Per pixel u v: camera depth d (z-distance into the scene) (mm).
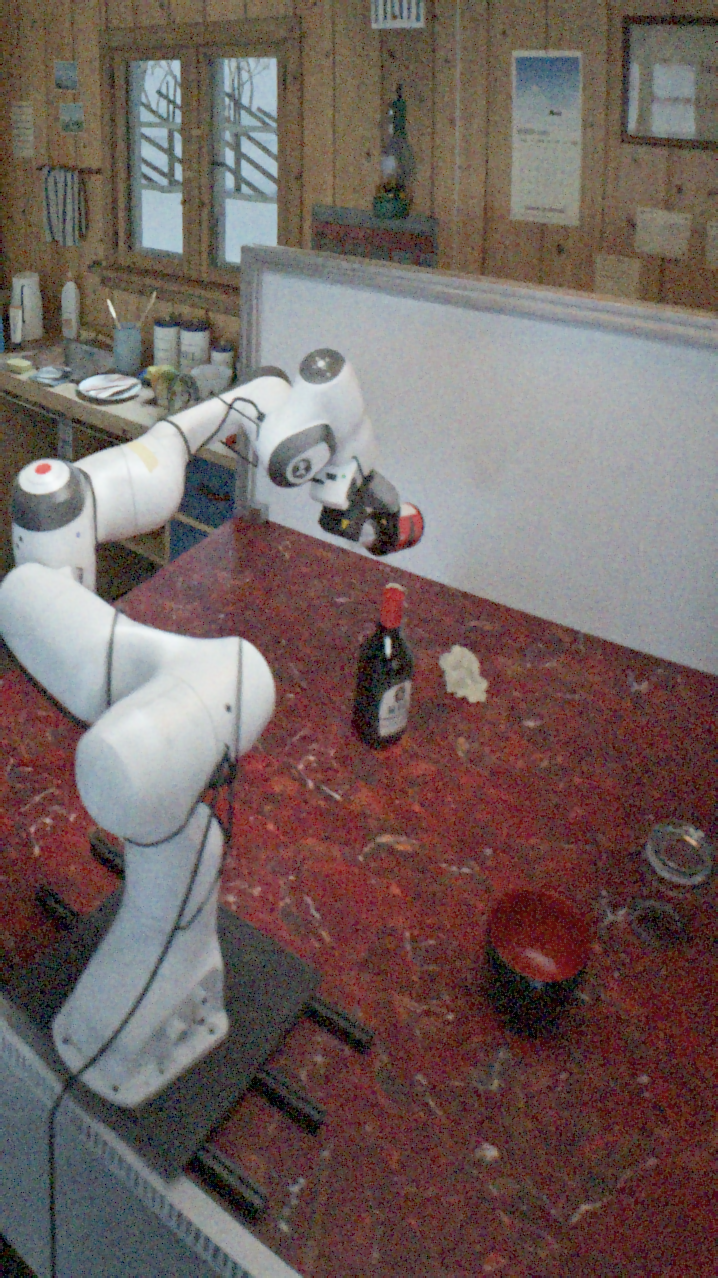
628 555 1334
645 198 1889
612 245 1976
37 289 3677
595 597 1389
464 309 1571
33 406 3376
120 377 3103
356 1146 682
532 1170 603
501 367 1519
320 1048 799
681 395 1242
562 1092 668
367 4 2496
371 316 1740
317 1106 718
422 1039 779
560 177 2074
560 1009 759
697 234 1785
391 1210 611
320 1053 793
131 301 3477
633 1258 488
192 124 3120
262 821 1146
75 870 1101
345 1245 591
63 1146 1280
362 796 1158
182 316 3268
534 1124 647
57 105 3690
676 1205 513
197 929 808
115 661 885
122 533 1163
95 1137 760
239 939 933
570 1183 577
